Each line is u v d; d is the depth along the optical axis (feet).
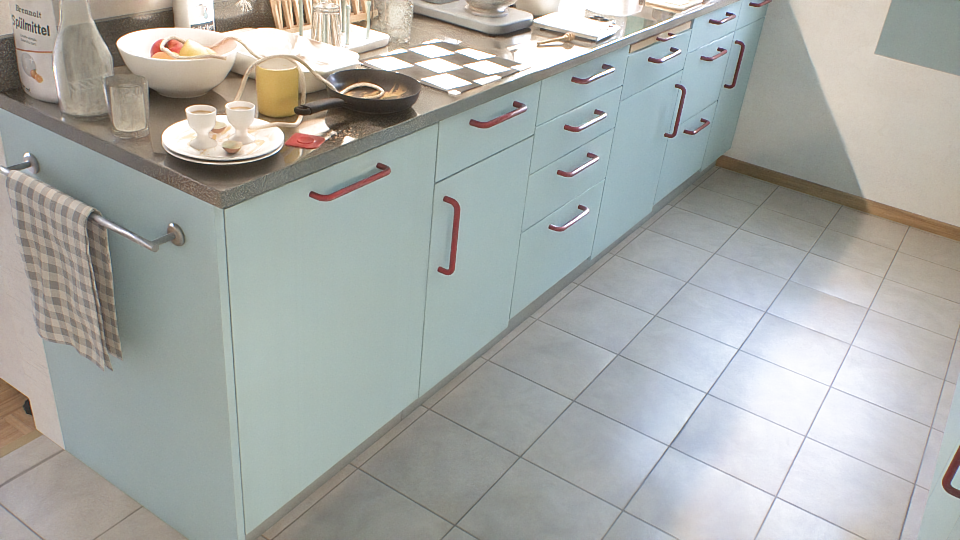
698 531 6.676
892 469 7.562
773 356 8.966
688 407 8.050
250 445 5.419
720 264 10.673
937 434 8.073
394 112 5.612
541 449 7.327
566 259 9.020
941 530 5.323
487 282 7.558
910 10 2.004
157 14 5.972
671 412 7.957
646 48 8.824
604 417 7.793
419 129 5.794
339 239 5.446
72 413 6.396
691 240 11.186
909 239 11.923
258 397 5.312
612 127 8.793
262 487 5.702
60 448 6.751
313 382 5.775
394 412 6.934
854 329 9.620
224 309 4.757
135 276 5.116
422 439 7.283
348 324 5.888
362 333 6.085
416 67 6.507
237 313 4.863
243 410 5.229
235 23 6.596
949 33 1.967
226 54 5.323
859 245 11.581
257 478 5.615
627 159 9.529
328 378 5.916
